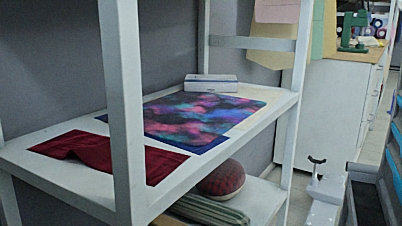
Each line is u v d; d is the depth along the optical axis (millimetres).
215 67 1348
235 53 1485
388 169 707
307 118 2084
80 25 755
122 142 378
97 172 526
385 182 717
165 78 1069
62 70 738
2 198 628
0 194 624
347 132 1973
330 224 1544
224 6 1314
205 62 1188
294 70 1010
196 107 852
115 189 411
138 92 373
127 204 405
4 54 621
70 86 764
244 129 711
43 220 770
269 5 1295
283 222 1187
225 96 958
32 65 675
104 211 441
